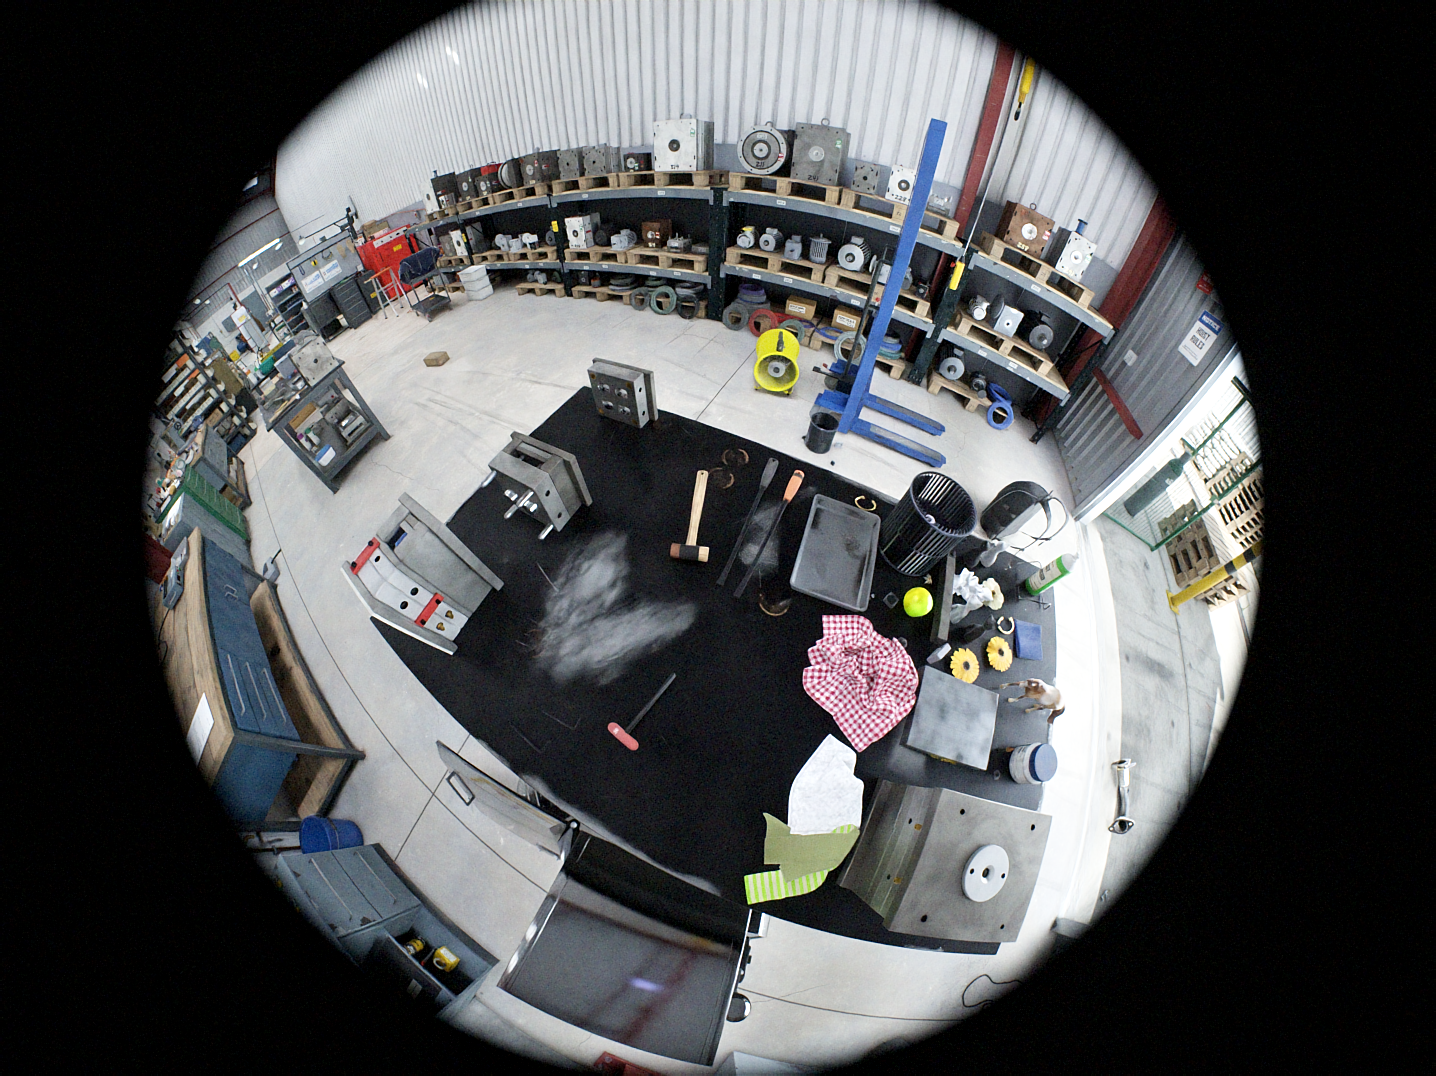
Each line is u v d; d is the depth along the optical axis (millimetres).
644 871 662
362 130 2750
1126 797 839
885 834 477
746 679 736
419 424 2625
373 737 1223
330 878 508
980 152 1450
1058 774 1098
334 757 962
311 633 1484
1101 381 1906
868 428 2430
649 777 613
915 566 861
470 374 3050
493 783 791
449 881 892
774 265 2749
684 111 2276
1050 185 1353
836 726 670
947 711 637
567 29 1574
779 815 567
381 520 2019
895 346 2855
